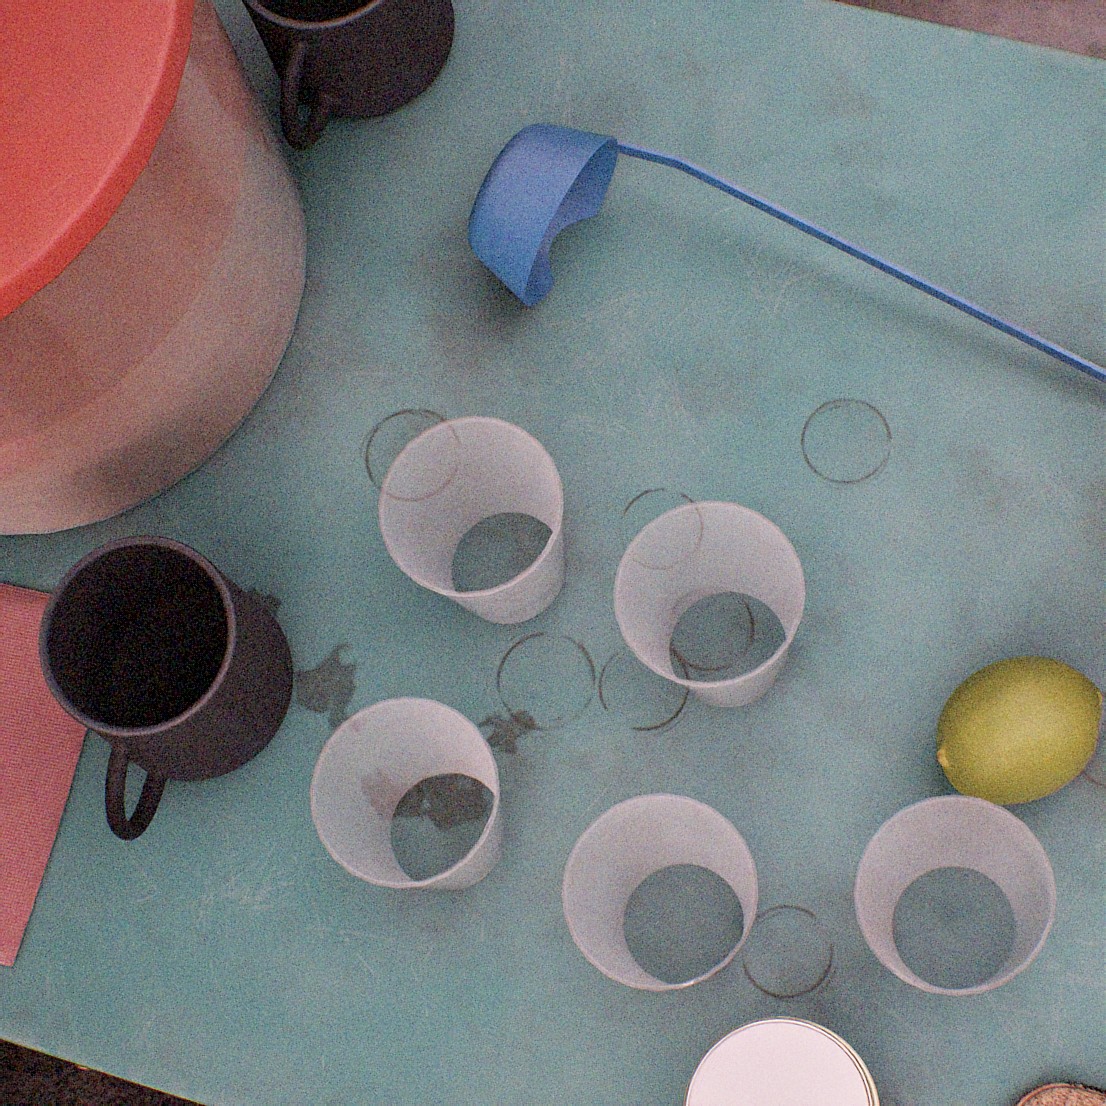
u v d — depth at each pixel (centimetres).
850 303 117.5
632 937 111.3
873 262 115.5
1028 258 116.9
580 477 117.1
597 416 117.8
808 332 117.4
